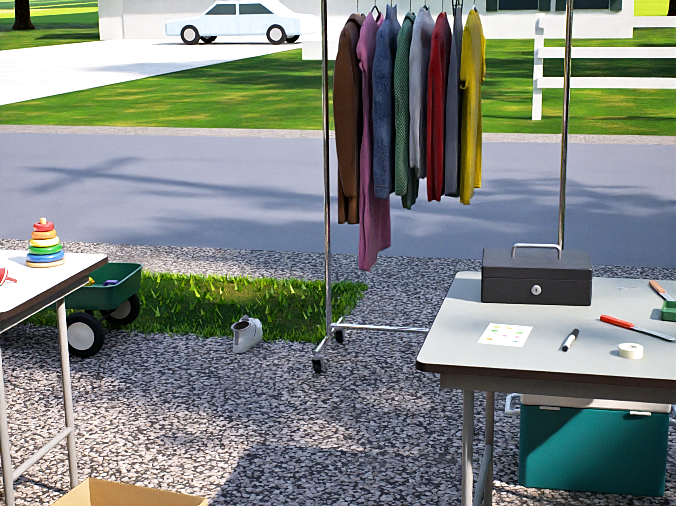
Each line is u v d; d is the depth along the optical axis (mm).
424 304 5190
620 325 2512
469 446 2394
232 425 3754
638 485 3181
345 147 3973
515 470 3373
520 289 2697
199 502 2704
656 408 3115
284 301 5212
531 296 2697
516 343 2402
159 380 4204
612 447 3169
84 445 3602
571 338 2394
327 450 3538
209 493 3242
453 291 2831
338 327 4398
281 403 3952
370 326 4369
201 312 5067
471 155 4023
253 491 3252
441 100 3860
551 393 2287
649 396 2239
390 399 3978
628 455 3165
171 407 3926
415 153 3940
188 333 4786
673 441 3576
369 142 4098
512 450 3521
